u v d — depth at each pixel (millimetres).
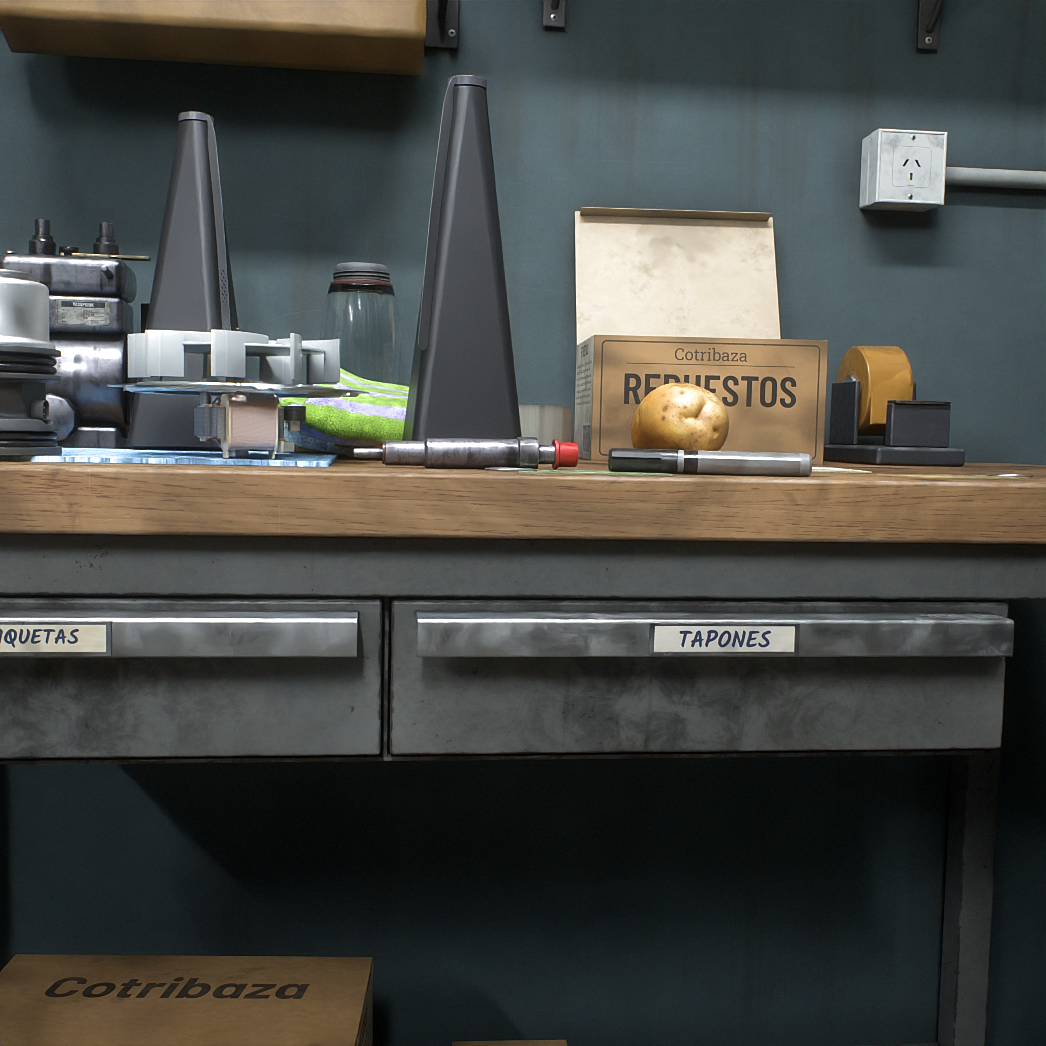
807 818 1425
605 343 1134
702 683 803
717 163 1352
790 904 1431
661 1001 1422
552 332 1346
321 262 1311
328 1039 1015
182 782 1338
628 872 1405
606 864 1401
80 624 720
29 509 724
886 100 1368
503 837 1385
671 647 762
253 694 770
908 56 1367
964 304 1397
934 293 1392
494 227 899
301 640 737
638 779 1398
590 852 1398
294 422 842
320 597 783
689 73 1340
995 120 1384
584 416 1203
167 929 1349
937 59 1371
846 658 813
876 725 819
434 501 751
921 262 1387
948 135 1379
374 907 1374
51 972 1127
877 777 1431
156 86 1277
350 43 1183
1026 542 798
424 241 1322
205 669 765
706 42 1340
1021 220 1397
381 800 1365
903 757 1432
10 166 1267
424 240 1322
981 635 786
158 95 1278
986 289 1399
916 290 1389
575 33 1323
